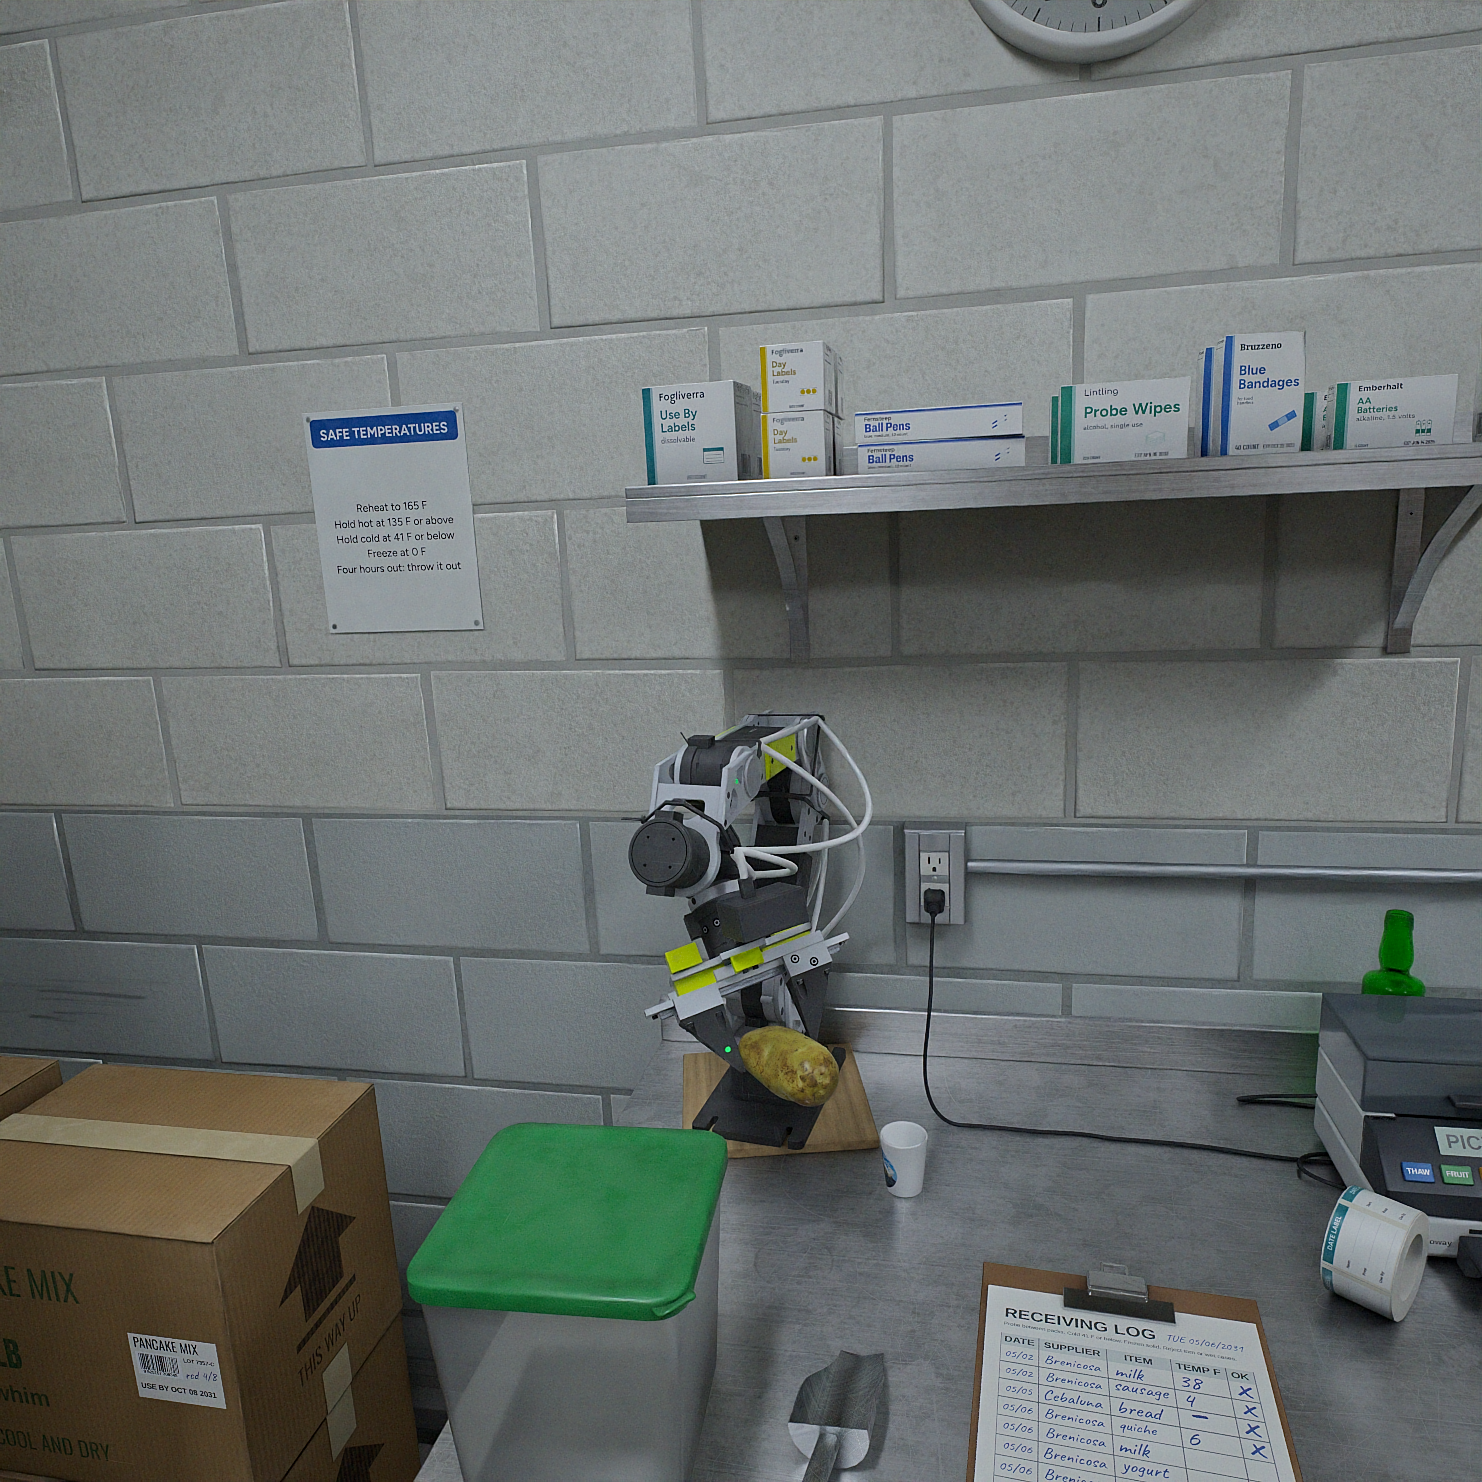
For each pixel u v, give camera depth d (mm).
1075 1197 1058
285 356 1345
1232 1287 928
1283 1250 971
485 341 1290
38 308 1396
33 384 1421
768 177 1185
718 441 1028
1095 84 1105
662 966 1423
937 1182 1091
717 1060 1329
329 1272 1196
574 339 1267
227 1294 1032
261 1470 1081
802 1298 939
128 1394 1079
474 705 1394
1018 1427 792
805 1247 1004
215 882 1537
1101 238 1134
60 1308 1071
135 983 1603
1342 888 1228
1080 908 1293
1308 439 1024
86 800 1550
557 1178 808
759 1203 1071
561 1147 848
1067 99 1112
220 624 1443
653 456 1050
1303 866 1212
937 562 1238
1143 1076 1272
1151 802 1248
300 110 1272
